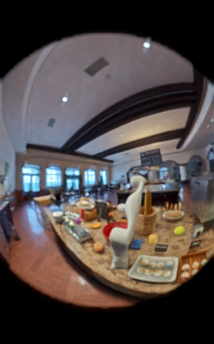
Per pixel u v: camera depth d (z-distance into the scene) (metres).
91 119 2.810
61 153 5.555
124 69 0.761
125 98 1.790
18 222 1.174
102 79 1.117
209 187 0.206
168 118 2.358
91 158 7.934
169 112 1.977
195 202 0.392
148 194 0.548
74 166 7.749
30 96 0.861
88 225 0.863
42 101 1.299
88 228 0.789
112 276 0.157
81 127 3.268
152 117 2.573
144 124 3.168
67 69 0.605
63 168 6.762
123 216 1.015
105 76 1.021
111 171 12.031
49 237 1.209
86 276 0.377
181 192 3.580
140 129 3.636
